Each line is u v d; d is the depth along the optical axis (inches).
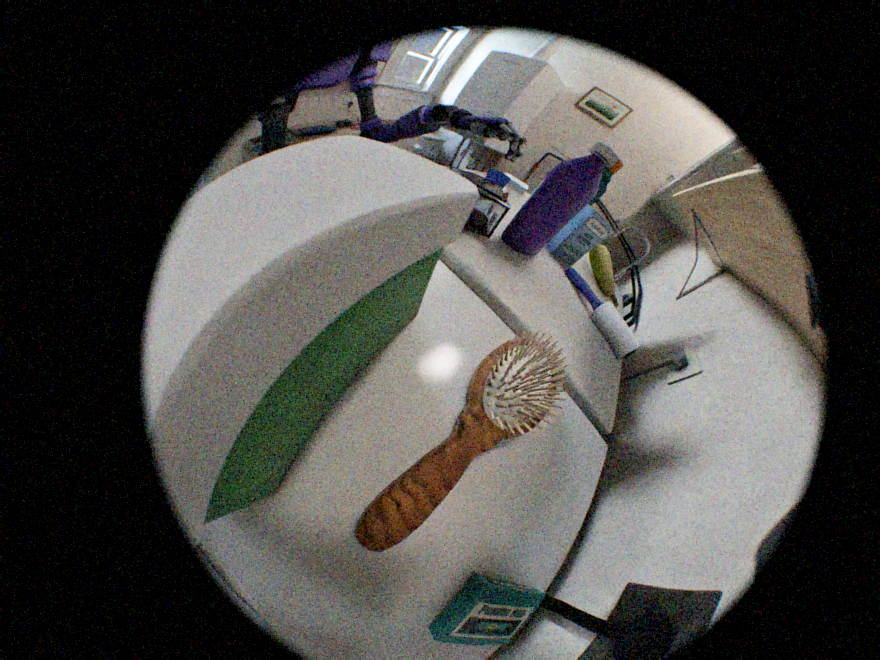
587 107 13.31
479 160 36.25
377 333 4.23
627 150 18.31
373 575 2.93
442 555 4.13
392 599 2.72
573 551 7.83
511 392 6.37
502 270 9.99
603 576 5.15
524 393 5.62
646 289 25.01
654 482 7.52
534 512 6.06
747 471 2.63
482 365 6.33
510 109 17.26
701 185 4.21
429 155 37.88
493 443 5.48
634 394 14.30
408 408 5.41
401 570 3.39
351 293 2.02
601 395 10.73
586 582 5.43
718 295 9.74
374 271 2.14
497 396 5.88
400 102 18.06
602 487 10.39
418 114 10.74
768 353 3.42
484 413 5.67
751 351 4.95
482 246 10.02
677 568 2.66
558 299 11.92
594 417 10.26
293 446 2.86
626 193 27.12
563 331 10.77
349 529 3.31
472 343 7.31
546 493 6.60
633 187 24.88
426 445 5.29
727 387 6.21
